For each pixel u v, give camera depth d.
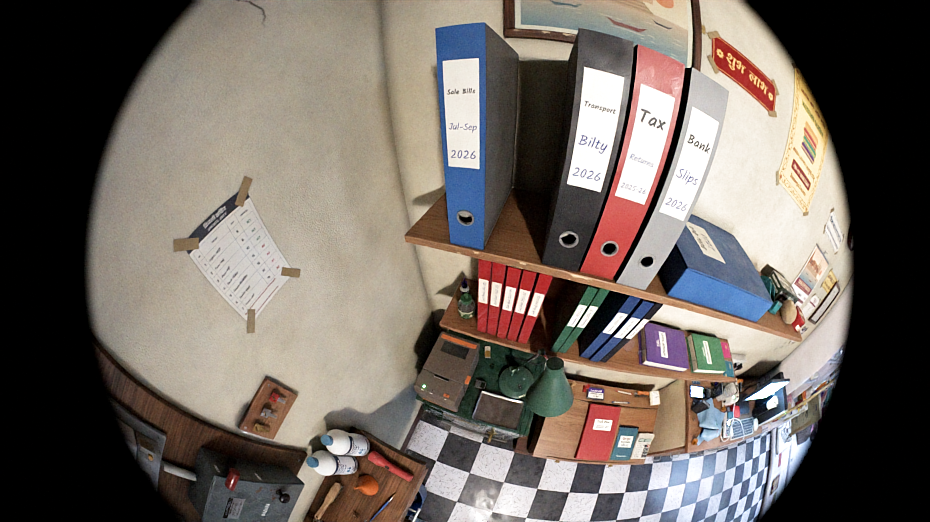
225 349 0.222
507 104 0.323
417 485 0.513
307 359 0.439
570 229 0.300
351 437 0.502
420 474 0.527
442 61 0.193
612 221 0.267
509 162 0.455
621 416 0.896
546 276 0.461
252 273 0.281
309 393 0.443
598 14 0.187
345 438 0.467
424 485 1.028
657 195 0.214
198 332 0.167
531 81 0.364
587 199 0.260
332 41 0.241
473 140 0.261
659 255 0.259
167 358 0.092
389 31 0.331
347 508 0.383
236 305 0.250
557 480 1.005
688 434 0.549
